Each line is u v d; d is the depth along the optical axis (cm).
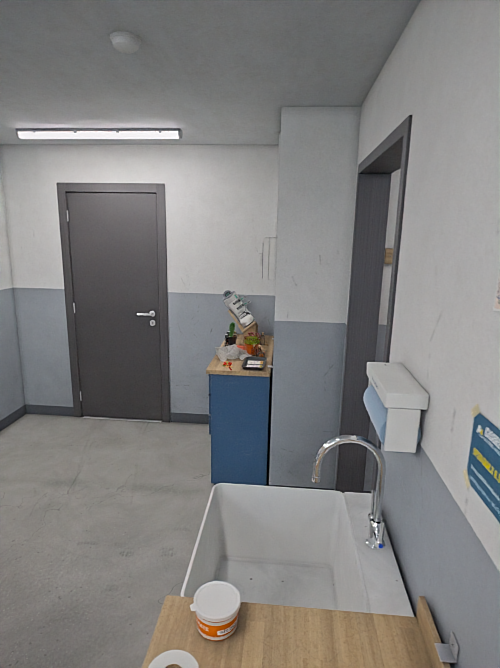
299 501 164.3
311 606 149.4
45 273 398.6
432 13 120.0
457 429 92.2
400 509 132.7
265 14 142.5
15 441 376.3
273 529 167.2
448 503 95.3
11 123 298.8
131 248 386.6
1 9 142.1
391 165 206.1
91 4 138.1
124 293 396.5
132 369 412.6
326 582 159.9
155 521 276.8
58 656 187.6
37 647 191.4
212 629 96.3
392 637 99.2
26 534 262.3
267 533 167.7
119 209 379.8
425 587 107.6
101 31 157.0
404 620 103.7
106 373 415.8
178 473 332.2
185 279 388.5
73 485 313.6
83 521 275.2
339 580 151.7
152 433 396.7
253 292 385.7
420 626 101.2
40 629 200.1
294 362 280.8
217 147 361.1
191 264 385.0
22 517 277.6
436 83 114.5
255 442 299.2
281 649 95.9
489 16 84.1
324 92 220.6
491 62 82.6
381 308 268.2
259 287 384.3
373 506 139.3
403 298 139.2
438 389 104.5
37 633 198.1
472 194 89.2
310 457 294.8
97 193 378.4
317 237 262.0
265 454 300.6
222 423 298.1
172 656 79.0
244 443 300.1
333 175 253.4
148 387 415.3
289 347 278.8
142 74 200.1
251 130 306.9
